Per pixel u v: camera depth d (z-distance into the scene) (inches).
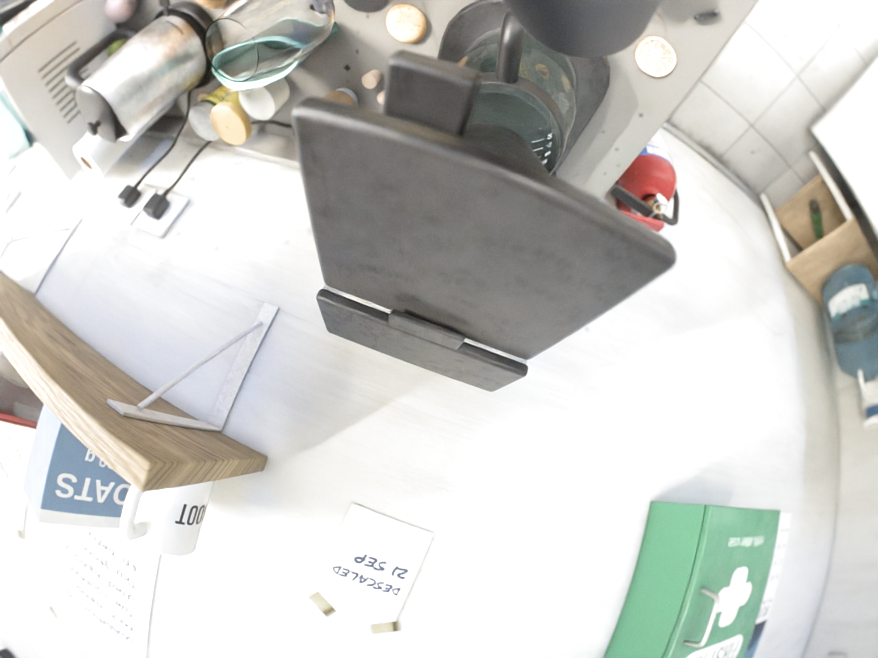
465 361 10.90
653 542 13.73
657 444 17.27
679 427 18.03
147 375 13.29
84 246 14.67
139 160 18.05
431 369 13.02
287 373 15.10
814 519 17.07
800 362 24.95
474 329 9.59
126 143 15.33
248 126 14.32
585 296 6.45
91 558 8.32
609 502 15.39
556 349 18.38
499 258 6.33
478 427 15.88
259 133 19.85
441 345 10.36
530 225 5.26
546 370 17.75
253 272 16.66
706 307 22.99
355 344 16.32
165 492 7.58
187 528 7.88
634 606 12.06
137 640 7.14
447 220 5.83
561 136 8.51
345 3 10.92
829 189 24.07
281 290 16.61
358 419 14.97
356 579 11.91
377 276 8.56
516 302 7.56
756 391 21.04
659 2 2.27
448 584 12.58
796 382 23.38
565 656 11.32
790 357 24.53
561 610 12.57
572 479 15.62
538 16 2.92
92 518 6.57
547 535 14.24
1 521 5.96
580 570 13.63
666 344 20.34
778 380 22.48
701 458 17.46
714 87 28.02
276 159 19.31
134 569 9.10
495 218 5.40
